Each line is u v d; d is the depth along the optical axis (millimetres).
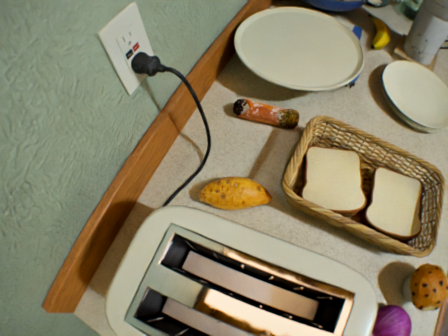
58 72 249
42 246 308
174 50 435
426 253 318
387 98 515
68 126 293
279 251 236
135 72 352
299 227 430
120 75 334
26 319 300
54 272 343
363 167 468
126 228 451
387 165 435
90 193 373
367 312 202
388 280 373
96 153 358
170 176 490
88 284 405
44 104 248
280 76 478
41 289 322
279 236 426
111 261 425
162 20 371
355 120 515
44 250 313
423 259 379
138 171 440
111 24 280
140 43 342
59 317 377
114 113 362
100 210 389
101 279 411
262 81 577
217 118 540
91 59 285
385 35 587
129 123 403
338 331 197
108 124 360
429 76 530
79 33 251
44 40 215
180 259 298
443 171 447
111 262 424
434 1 423
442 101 500
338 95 547
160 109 470
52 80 246
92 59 286
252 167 486
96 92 315
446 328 972
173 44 425
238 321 210
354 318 201
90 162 352
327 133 506
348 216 418
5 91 197
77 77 277
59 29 225
